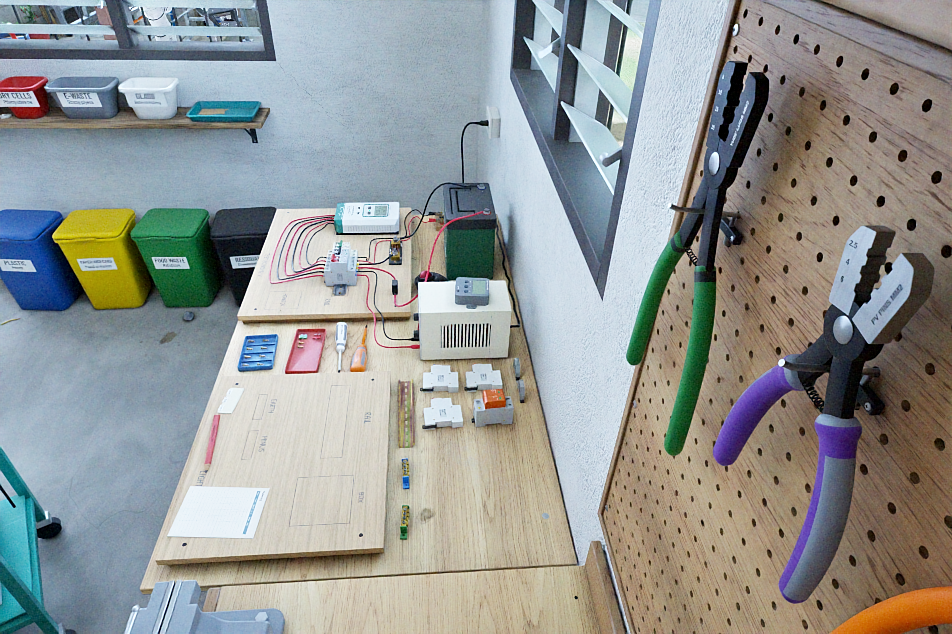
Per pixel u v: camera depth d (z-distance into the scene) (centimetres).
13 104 239.9
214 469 117.3
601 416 92.1
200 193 285.7
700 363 47.7
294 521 108.9
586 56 116.1
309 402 132.1
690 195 54.5
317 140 274.7
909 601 26.4
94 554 189.7
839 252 35.2
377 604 90.9
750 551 45.8
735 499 47.8
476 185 179.9
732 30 46.4
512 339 156.6
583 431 103.0
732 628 48.8
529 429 132.5
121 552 190.5
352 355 149.9
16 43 248.2
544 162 130.1
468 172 290.0
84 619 174.0
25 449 221.1
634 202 75.5
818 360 32.5
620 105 90.7
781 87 40.4
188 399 243.2
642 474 68.5
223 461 118.9
